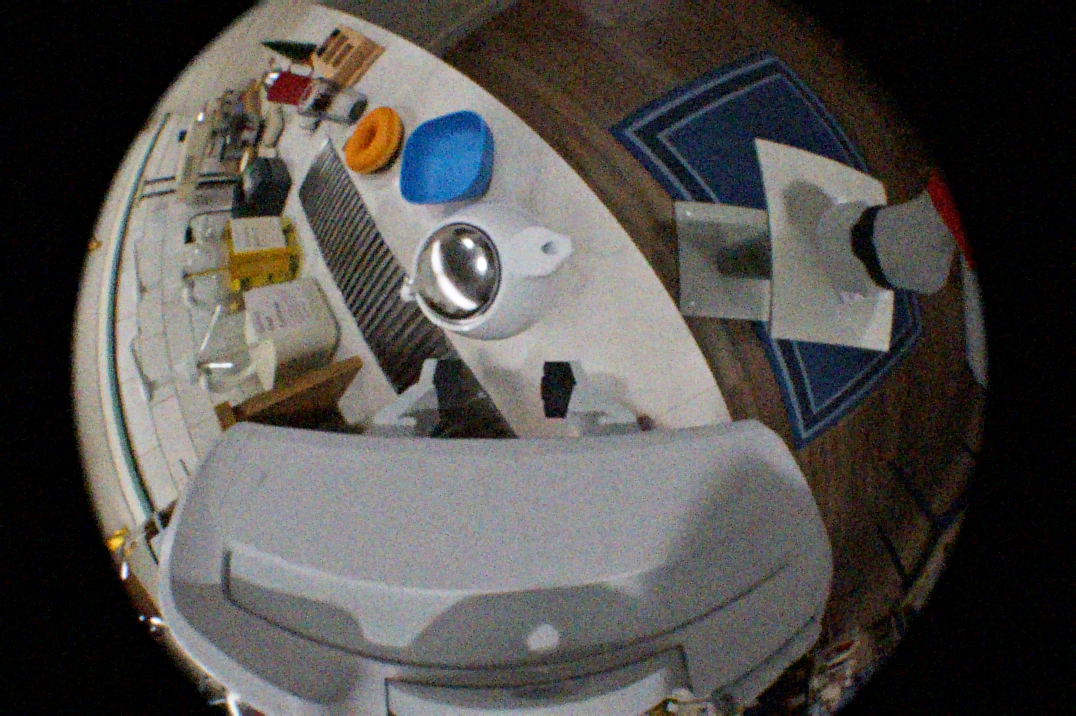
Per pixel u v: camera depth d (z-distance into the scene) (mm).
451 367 104
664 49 560
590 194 220
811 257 271
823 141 432
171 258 230
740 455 69
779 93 431
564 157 945
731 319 926
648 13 456
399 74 219
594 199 220
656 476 63
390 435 74
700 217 836
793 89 373
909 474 512
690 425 253
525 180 234
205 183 267
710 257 874
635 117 776
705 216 827
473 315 174
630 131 810
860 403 713
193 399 260
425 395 92
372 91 239
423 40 690
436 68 205
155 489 127
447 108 226
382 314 349
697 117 678
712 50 464
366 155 234
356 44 169
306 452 56
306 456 55
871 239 133
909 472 513
